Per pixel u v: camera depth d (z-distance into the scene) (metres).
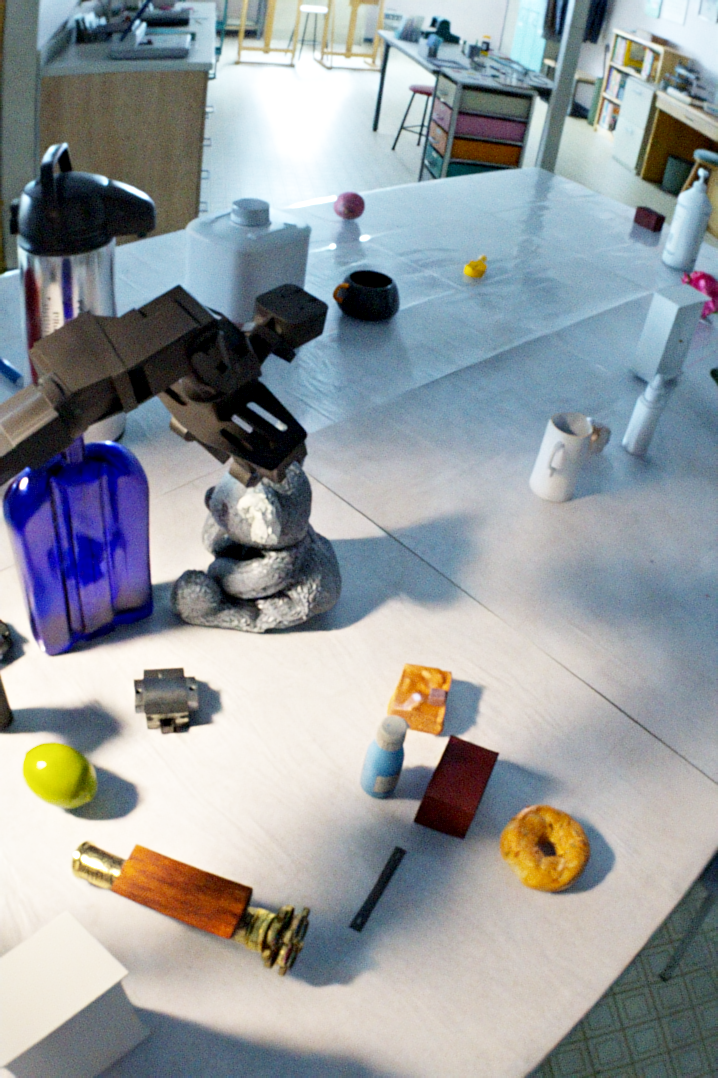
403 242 1.806
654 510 1.174
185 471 1.098
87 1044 0.466
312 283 1.579
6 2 2.254
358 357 1.381
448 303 1.590
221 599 0.896
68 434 0.505
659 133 5.281
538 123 6.458
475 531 1.084
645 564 1.080
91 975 0.443
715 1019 1.269
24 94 2.524
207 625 0.898
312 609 0.892
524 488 1.168
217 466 1.112
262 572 0.861
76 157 2.769
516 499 1.147
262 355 0.629
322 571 0.900
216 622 0.893
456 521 1.094
